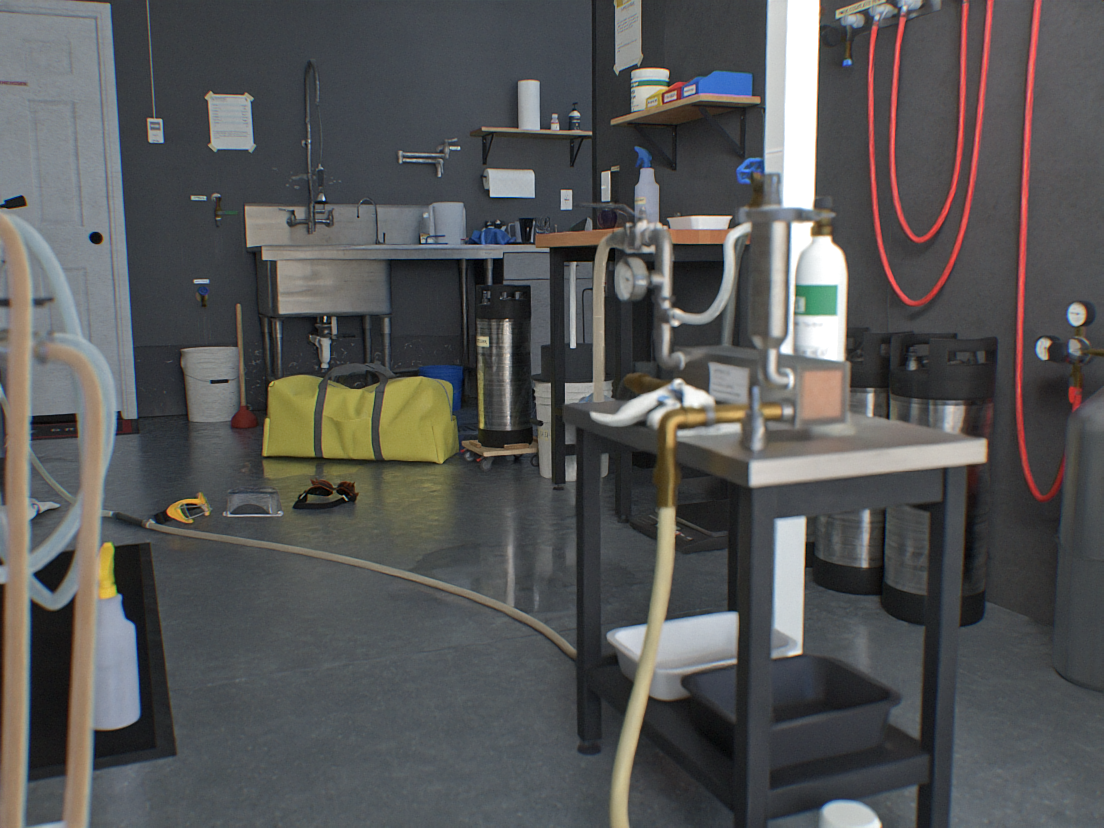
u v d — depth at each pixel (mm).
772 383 1321
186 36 5439
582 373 3838
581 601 1690
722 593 2551
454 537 3094
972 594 2298
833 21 2858
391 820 1525
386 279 5372
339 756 1724
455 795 1595
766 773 1264
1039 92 2243
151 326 5553
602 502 3527
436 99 5978
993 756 1704
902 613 2337
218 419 5426
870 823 1209
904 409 2288
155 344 5572
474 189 6131
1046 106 2229
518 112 6070
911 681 2009
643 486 3772
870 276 2782
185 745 1769
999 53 2337
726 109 3317
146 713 1882
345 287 5294
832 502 1260
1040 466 2302
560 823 1512
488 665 2108
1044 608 2316
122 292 5463
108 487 3838
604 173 4135
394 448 4215
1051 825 1495
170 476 4028
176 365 5622
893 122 2545
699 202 3567
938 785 1375
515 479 3914
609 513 3372
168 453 4522
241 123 5592
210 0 5461
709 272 3535
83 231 5371
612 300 4241
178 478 3989
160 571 2777
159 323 5567
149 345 5562
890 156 2556
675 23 3642
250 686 2014
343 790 1613
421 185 6008
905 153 2632
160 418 5561
